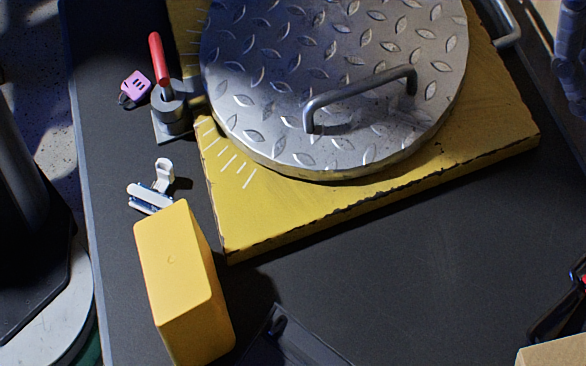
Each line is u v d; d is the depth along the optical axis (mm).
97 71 971
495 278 778
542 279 773
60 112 2012
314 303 782
